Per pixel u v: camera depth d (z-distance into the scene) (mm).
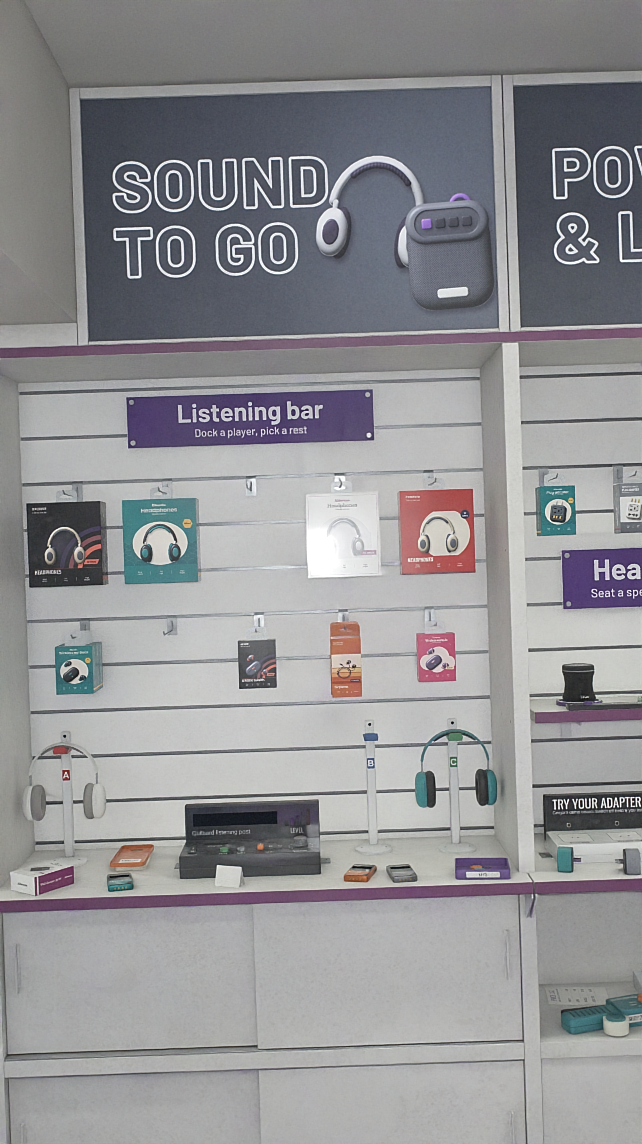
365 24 2281
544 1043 2542
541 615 2872
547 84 2519
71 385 2859
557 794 2727
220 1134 2566
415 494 2699
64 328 2514
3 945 2564
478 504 2868
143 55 2388
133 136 2520
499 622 2690
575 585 2858
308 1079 2546
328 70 2492
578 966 2882
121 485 2862
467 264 2527
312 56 2420
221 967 2562
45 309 2374
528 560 2882
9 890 2526
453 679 2728
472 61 2471
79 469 2861
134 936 2560
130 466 2862
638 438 2868
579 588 2858
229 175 2522
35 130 2187
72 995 2561
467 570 2702
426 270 2527
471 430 2866
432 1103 2548
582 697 2718
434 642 2726
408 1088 2547
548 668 2873
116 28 2263
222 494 2864
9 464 2751
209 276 2524
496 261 2526
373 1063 2540
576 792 2877
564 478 2868
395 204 2525
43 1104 2563
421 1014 2546
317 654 2870
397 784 2874
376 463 2865
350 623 2795
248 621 2868
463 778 2875
